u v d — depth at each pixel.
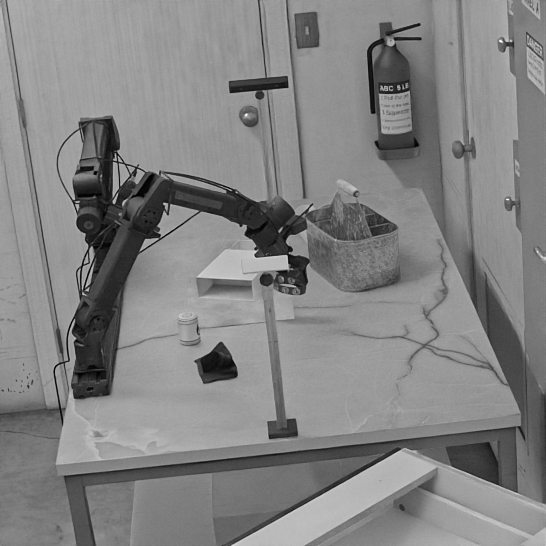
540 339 2.870
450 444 2.964
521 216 2.914
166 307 3.599
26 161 4.574
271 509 3.553
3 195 4.606
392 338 3.330
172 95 4.559
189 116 4.591
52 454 4.587
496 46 3.628
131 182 3.613
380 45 4.586
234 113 4.606
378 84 4.522
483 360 3.187
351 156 4.709
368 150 4.709
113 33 4.462
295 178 4.694
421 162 4.747
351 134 4.682
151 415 3.055
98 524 4.168
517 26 2.739
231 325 3.462
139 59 4.503
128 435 2.977
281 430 2.927
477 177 4.112
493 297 4.105
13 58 4.449
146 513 3.772
